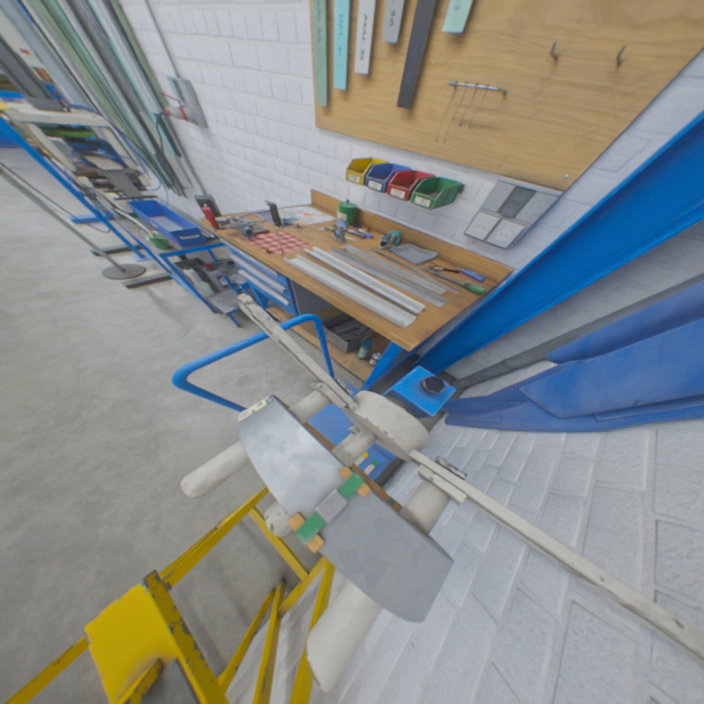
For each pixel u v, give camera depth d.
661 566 0.239
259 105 0.964
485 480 0.559
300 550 0.854
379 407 0.297
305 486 0.161
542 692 0.225
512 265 0.779
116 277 1.759
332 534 0.145
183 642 0.289
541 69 0.459
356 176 0.773
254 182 1.390
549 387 0.479
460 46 0.503
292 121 0.918
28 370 1.185
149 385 1.215
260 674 0.426
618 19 0.378
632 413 0.388
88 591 0.725
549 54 0.421
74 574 0.744
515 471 0.512
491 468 0.583
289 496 0.157
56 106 1.089
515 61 0.471
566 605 0.267
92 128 1.292
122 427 1.060
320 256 0.791
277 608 0.614
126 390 1.181
